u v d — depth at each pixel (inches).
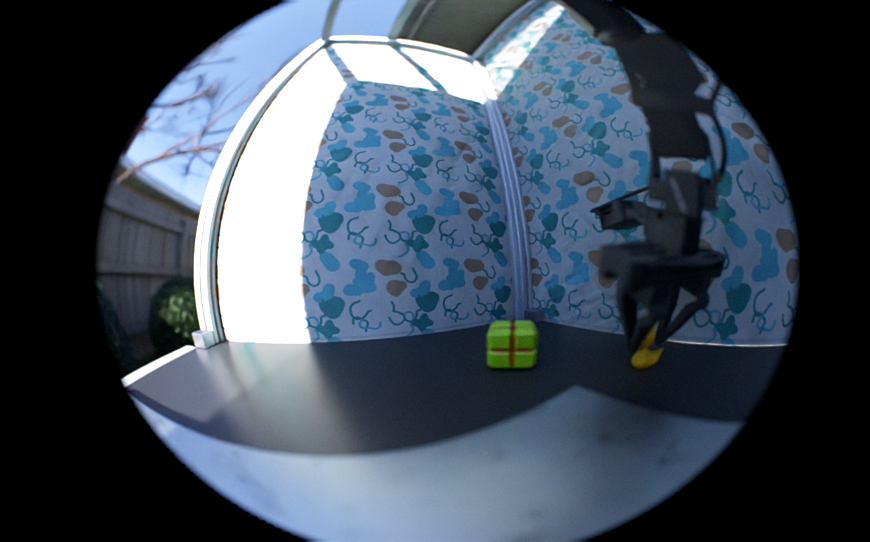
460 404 5.12
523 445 2.64
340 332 11.32
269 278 9.79
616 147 8.00
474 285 15.09
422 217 13.88
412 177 13.76
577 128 9.97
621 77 4.86
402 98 13.70
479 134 16.54
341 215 11.80
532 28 7.12
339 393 5.39
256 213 9.47
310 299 10.78
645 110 2.41
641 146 6.52
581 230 11.59
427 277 13.76
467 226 15.19
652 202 7.02
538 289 15.30
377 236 12.65
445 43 22.59
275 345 9.04
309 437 2.82
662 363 4.52
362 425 3.83
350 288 11.81
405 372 7.51
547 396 4.95
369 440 3.23
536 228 15.24
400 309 12.91
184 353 4.08
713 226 4.03
